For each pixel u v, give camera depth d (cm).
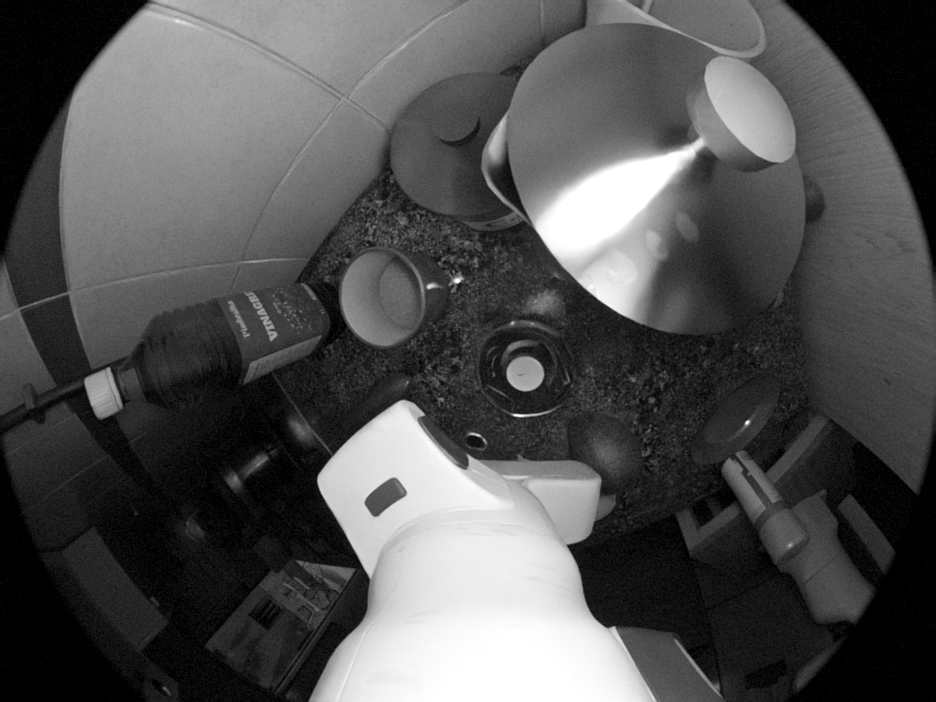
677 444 25.2
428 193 14.2
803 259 12.9
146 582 21.5
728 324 5.0
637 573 121.7
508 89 10.7
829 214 7.0
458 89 11.4
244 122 9.7
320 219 26.4
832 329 11.4
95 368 9.9
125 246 8.1
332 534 48.9
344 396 36.7
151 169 6.5
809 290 13.7
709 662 47.5
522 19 11.7
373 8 7.0
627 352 24.2
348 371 34.9
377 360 32.8
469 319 27.8
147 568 28.4
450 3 8.5
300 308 24.4
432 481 9.5
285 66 8.0
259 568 160.4
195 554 122.2
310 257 32.2
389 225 26.8
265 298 21.1
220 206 14.1
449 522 8.1
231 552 148.3
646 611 92.3
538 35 14.2
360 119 16.8
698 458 23.3
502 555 6.5
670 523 127.0
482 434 32.0
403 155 13.7
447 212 14.3
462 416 31.9
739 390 20.6
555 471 19.3
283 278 31.1
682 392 23.5
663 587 99.3
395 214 26.2
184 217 11.7
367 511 9.6
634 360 24.2
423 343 30.2
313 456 41.8
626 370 24.8
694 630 60.2
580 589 6.3
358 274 24.1
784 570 15.0
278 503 29.3
